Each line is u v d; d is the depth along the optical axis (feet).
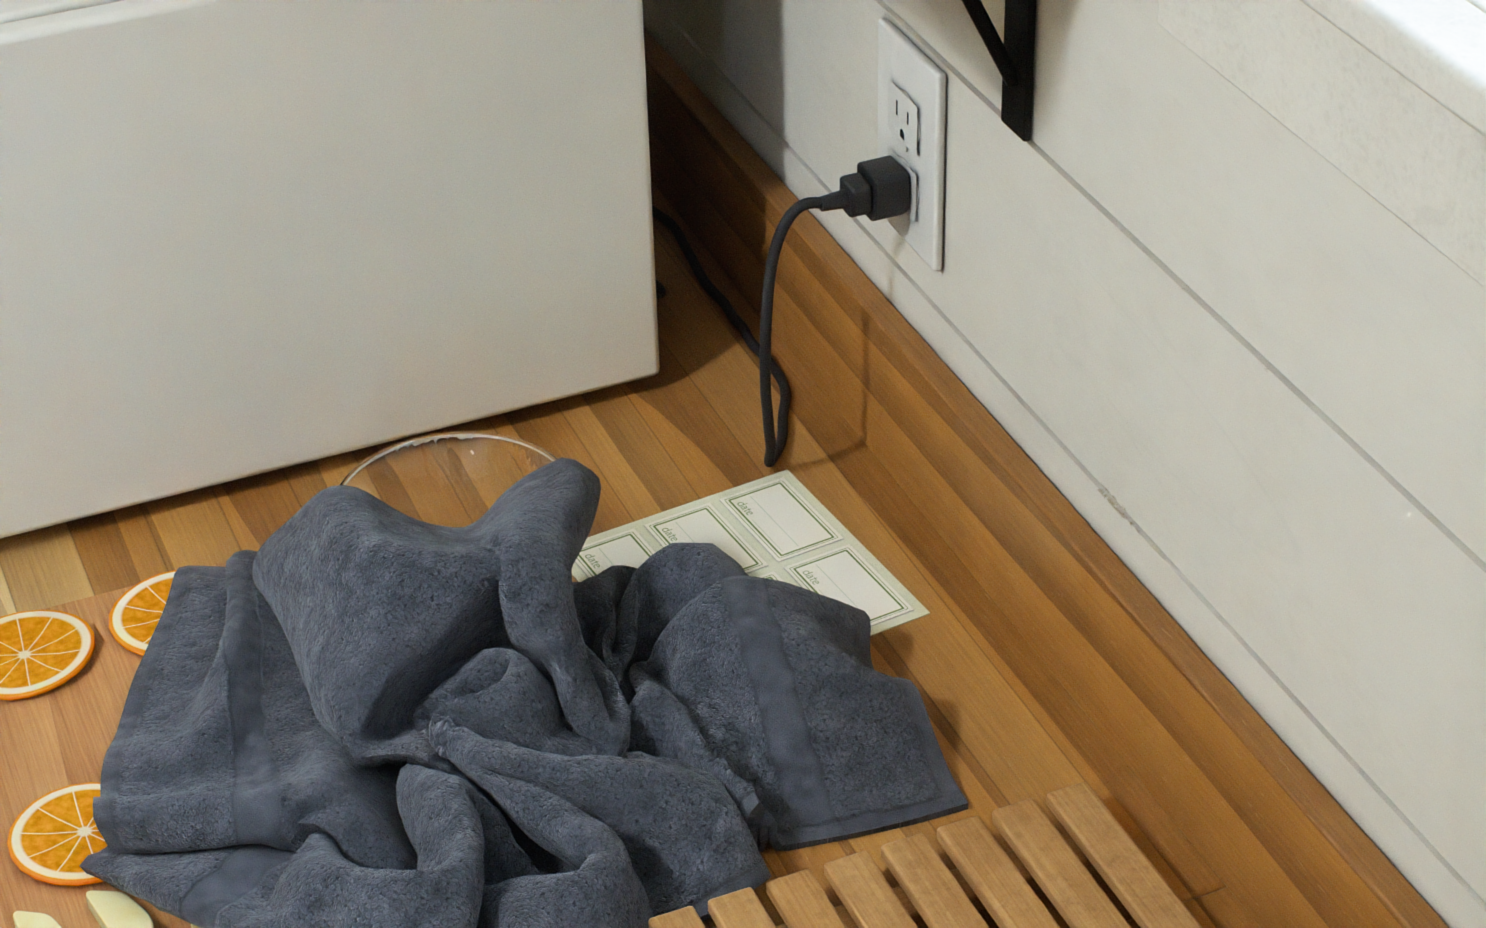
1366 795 3.797
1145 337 4.073
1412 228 3.265
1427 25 3.066
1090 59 4.017
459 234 4.881
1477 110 2.965
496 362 5.059
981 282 4.573
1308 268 3.595
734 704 4.341
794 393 5.248
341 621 4.269
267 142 4.634
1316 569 3.771
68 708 4.454
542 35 4.735
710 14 5.472
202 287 4.732
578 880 3.967
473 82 4.730
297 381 4.910
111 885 4.068
